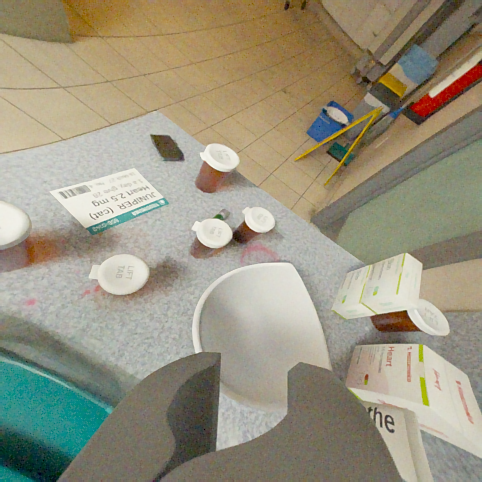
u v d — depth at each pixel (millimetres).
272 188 1872
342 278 415
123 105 1683
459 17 3719
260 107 2389
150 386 98
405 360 289
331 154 2472
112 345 246
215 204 387
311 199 1993
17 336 228
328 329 353
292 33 3593
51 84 1532
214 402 127
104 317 255
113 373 237
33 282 248
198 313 212
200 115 1962
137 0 2302
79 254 275
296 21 3805
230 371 249
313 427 81
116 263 227
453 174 1041
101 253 284
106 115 1581
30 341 228
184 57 2265
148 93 1843
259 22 3277
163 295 287
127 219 317
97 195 317
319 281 392
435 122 1440
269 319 301
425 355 280
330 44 4021
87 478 70
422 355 281
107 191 325
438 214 890
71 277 261
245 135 2070
